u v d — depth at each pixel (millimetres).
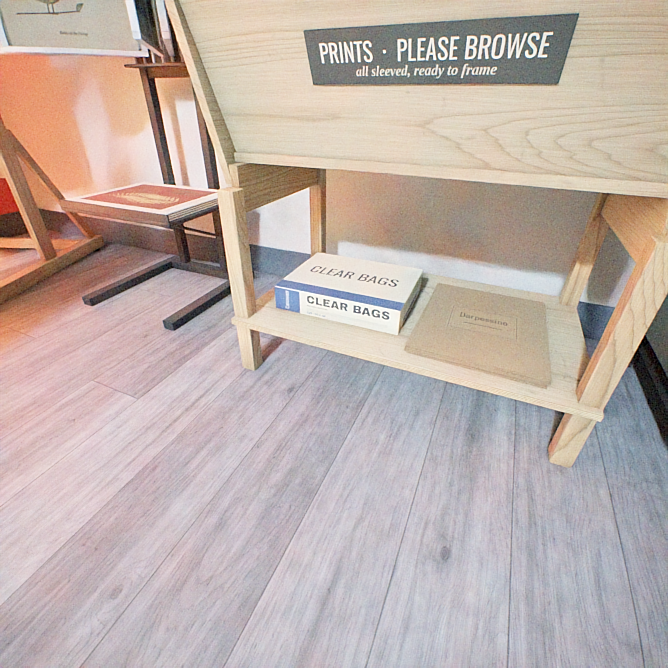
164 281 1374
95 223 1724
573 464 691
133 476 662
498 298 911
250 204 773
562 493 639
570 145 500
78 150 1548
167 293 1289
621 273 955
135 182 1502
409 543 566
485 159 559
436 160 591
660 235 487
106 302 1229
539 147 517
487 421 785
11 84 1524
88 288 1319
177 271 1454
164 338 1047
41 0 907
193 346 1015
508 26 423
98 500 621
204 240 1491
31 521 588
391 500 628
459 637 465
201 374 912
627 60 410
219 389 866
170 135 1322
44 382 879
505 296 920
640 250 539
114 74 1294
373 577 524
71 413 793
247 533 577
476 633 469
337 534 577
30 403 817
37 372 911
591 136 482
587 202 911
